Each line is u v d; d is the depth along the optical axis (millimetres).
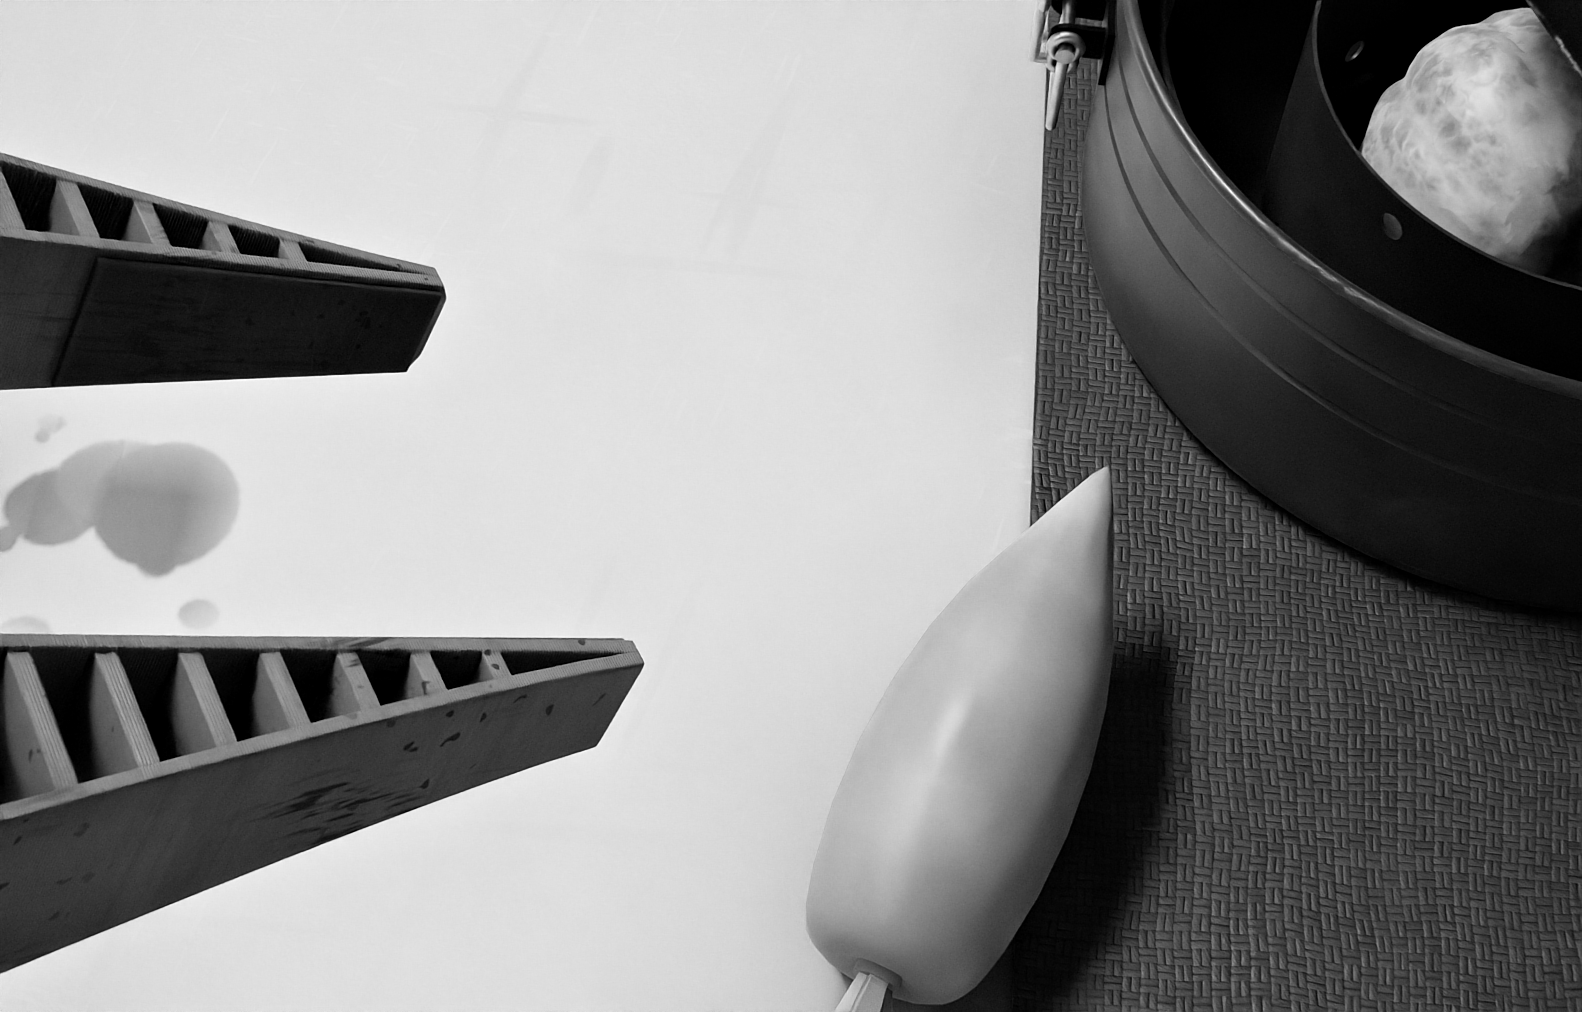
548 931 503
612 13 637
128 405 566
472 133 614
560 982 498
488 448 565
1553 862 520
